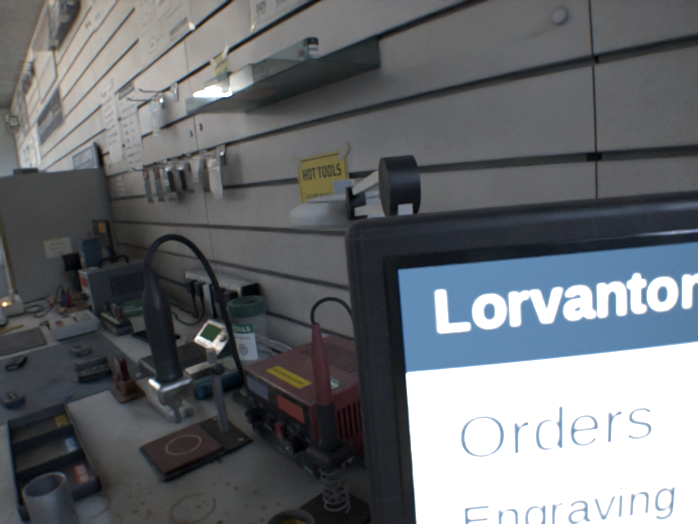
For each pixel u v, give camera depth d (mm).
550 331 98
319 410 464
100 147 2004
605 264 96
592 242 96
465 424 101
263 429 647
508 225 96
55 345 1182
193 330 1218
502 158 555
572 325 98
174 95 1260
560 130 494
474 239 97
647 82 418
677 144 410
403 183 257
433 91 614
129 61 1508
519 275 97
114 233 2061
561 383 99
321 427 468
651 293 96
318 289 908
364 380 102
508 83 528
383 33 660
